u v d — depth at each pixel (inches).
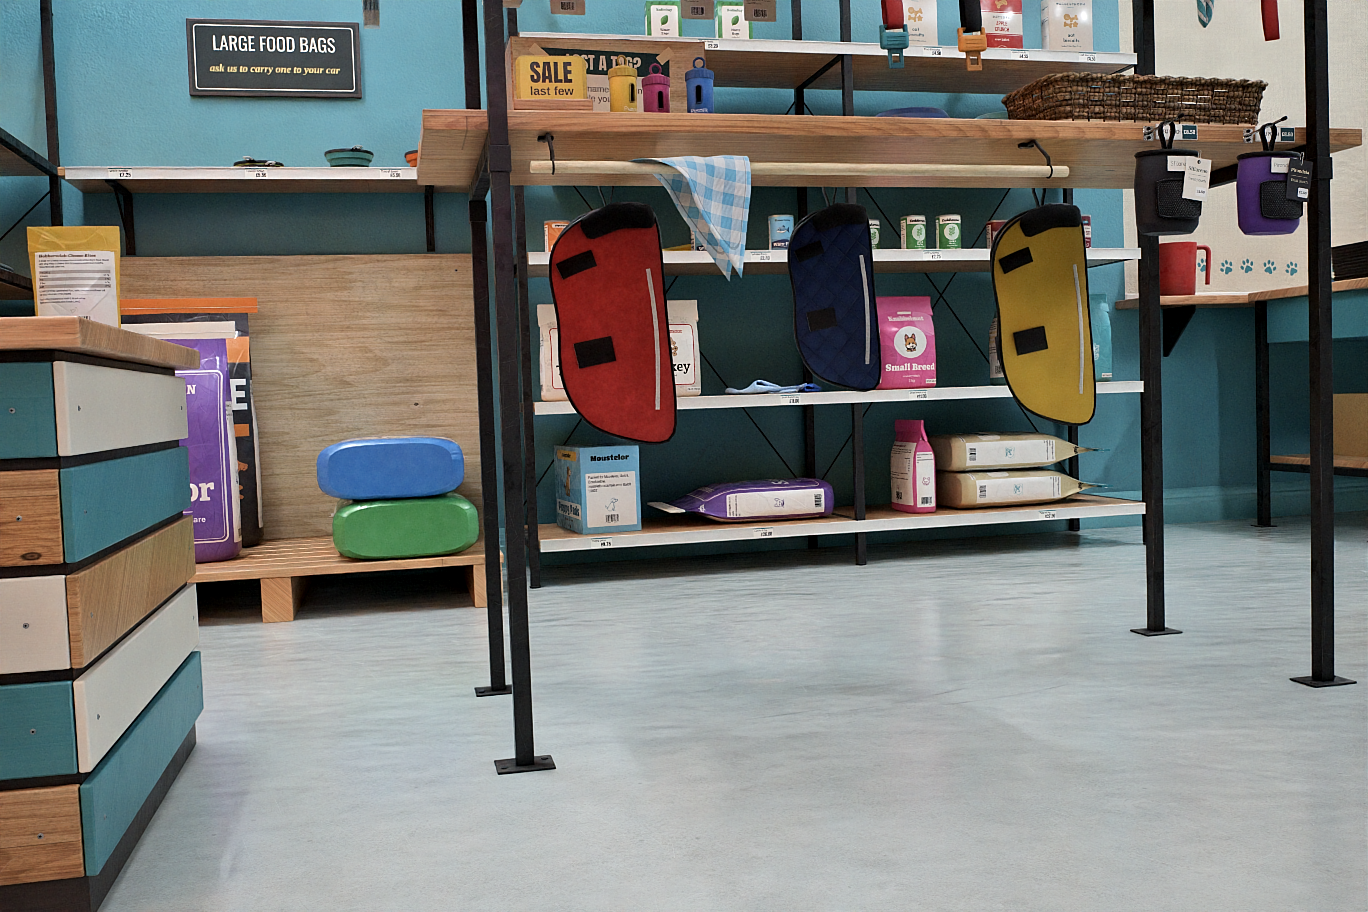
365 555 114.54
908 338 140.25
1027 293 91.59
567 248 83.61
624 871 50.50
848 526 135.77
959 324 157.59
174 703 63.55
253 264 136.30
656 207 147.92
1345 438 152.18
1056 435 161.42
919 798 58.18
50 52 130.16
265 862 52.80
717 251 67.51
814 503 137.68
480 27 142.28
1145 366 93.32
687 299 149.27
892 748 66.47
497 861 52.08
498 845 53.97
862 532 136.19
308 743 71.52
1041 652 88.83
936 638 95.20
